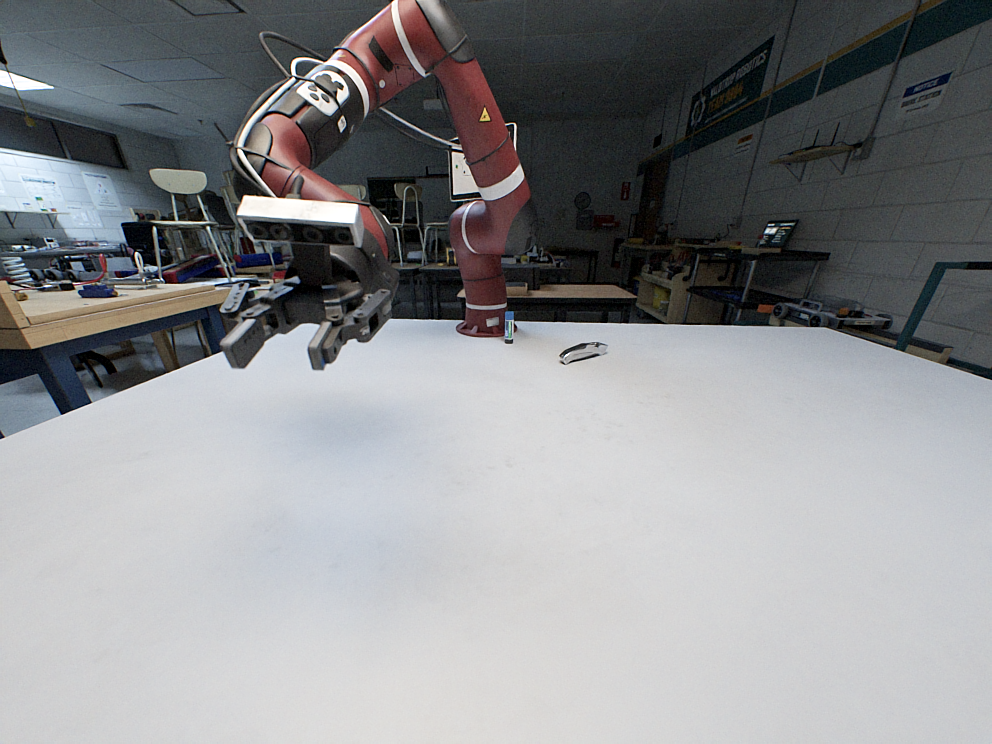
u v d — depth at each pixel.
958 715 0.227
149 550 0.353
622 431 0.557
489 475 0.458
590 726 0.224
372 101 0.606
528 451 0.508
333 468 0.475
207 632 0.280
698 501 0.411
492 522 0.384
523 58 3.824
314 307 0.287
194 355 3.256
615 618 0.287
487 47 3.611
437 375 0.783
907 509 0.395
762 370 0.794
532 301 1.843
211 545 0.358
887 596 0.302
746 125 3.319
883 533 0.365
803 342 0.990
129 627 0.283
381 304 0.298
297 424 0.586
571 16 3.103
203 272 2.832
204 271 2.703
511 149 0.701
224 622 0.287
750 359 0.863
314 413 0.622
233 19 3.093
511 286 1.872
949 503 0.403
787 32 2.812
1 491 0.437
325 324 0.258
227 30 3.258
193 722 0.228
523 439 0.538
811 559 0.337
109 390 2.530
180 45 3.504
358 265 0.337
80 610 0.297
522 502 0.412
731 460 0.484
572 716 0.229
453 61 0.574
